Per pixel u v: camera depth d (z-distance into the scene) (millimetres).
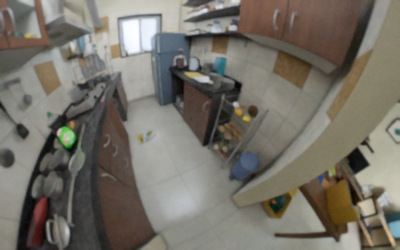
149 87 2193
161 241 519
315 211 201
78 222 113
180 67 1337
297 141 476
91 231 117
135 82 1925
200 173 1155
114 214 307
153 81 2066
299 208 634
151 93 2325
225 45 901
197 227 705
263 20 264
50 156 190
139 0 694
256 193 587
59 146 300
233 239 580
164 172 1129
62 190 155
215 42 997
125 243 216
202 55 1323
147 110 1967
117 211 348
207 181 1086
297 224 478
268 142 869
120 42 1215
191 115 1405
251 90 885
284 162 433
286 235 363
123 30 1085
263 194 523
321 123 212
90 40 693
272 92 685
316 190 262
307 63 306
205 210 842
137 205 649
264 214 731
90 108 579
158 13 1067
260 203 843
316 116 328
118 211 356
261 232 575
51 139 283
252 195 631
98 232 131
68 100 552
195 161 1268
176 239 595
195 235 639
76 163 278
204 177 1120
